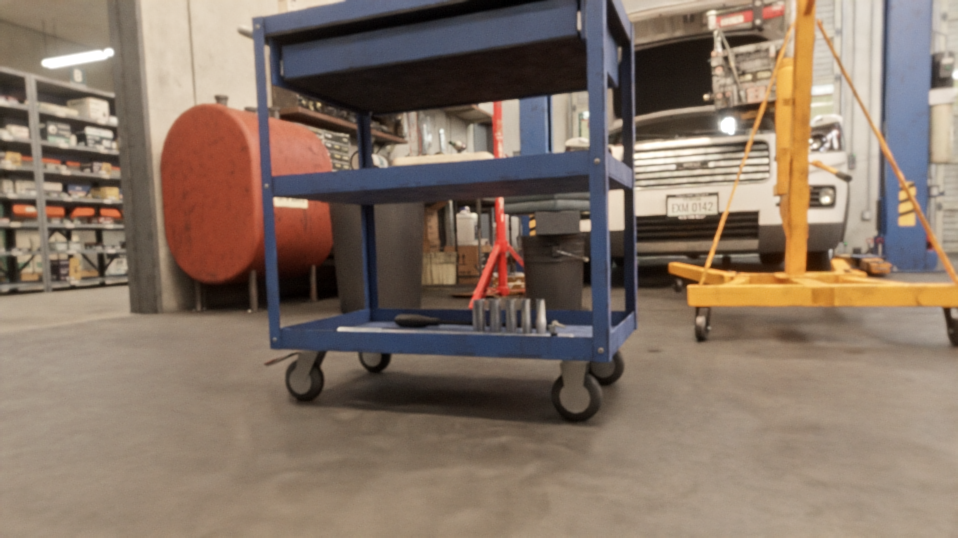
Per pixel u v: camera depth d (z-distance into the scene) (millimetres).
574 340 1160
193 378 1758
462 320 1705
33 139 5899
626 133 1520
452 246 5247
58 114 6122
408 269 3272
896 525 763
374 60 1299
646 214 4051
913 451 1012
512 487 905
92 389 1664
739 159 3931
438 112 7363
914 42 5010
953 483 884
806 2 2152
